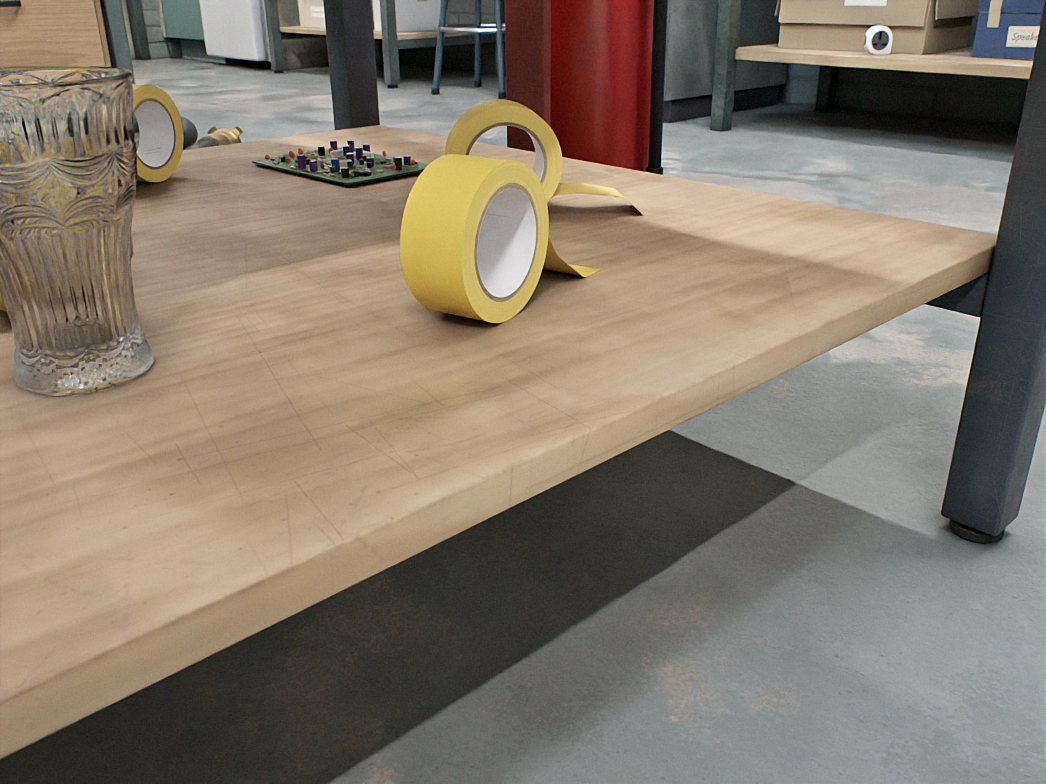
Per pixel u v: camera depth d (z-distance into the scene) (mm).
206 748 482
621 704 509
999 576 613
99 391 390
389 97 3050
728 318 466
